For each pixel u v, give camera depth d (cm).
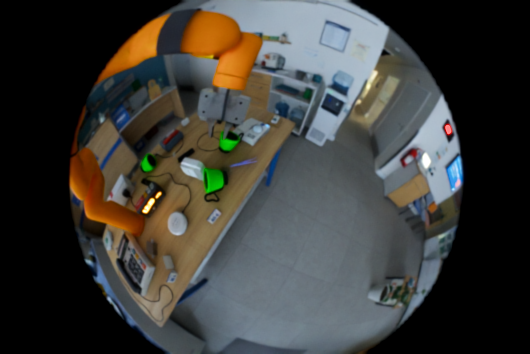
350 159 183.6
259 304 81.0
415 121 72.0
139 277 18.2
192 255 33.2
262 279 95.5
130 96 109.8
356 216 135.6
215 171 40.7
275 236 117.6
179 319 49.4
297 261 106.9
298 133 176.2
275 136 62.7
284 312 77.0
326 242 118.0
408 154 100.3
